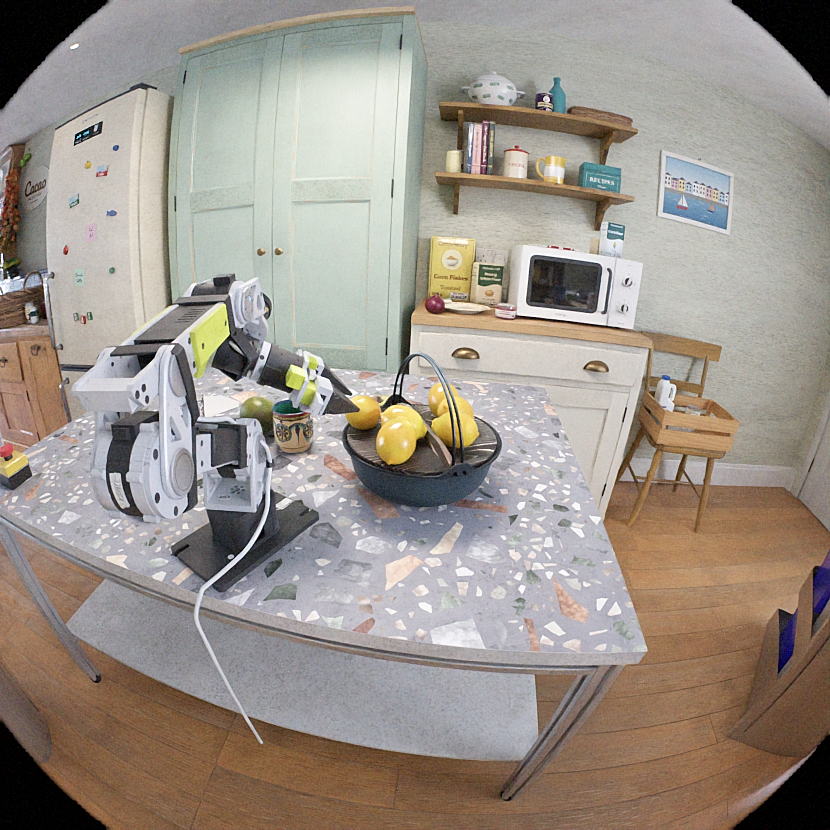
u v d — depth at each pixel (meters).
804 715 0.535
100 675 0.865
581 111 1.353
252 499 0.517
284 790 0.704
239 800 0.646
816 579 0.843
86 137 1.051
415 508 0.683
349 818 0.657
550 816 0.654
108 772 0.566
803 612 0.783
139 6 0.703
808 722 0.510
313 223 1.333
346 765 0.800
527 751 0.676
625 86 1.384
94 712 0.736
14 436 1.811
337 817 0.656
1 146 1.285
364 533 0.615
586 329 1.429
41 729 0.521
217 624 0.938
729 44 0.824
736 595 1.304
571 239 1.727
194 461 0.351
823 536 1.555
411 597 0.501
